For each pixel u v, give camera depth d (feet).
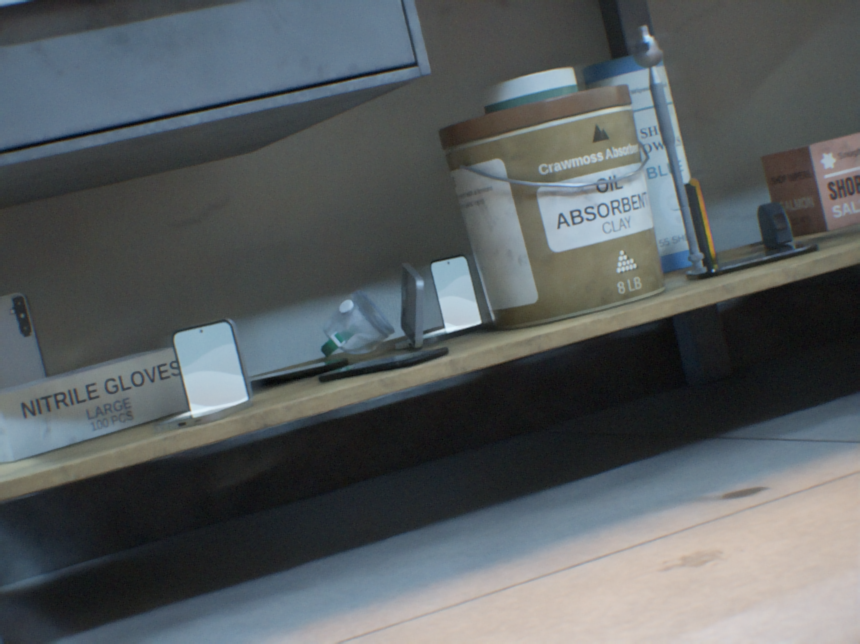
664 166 7.830
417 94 8.363
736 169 8.955
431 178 8.376
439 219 8.384
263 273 8.076
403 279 7.314
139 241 7.881
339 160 8.219
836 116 9.174
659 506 5.825
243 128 6.215
